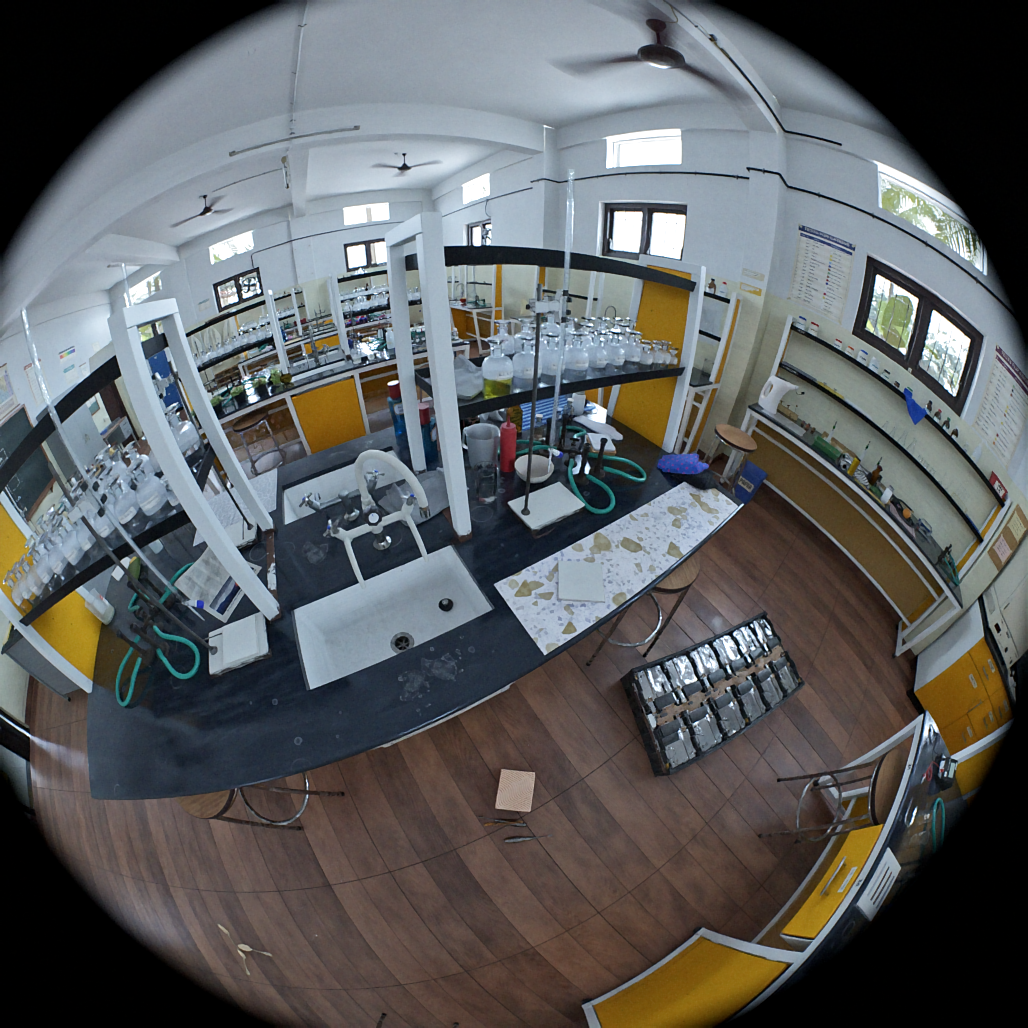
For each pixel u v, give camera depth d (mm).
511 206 3396
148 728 365
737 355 1914
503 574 800
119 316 182
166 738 370
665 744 949
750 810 702
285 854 617
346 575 790
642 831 777
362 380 2548
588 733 1140
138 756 292
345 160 2326
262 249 3891
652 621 1525
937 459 650
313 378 2025
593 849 751
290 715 509
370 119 1242
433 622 911
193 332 1476
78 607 419
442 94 1138
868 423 1119
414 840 793
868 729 694
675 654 1231
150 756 312
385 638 867
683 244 2022
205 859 413
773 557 1780
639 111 1113
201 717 448
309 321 5147
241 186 1827
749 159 829
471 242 4871
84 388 192
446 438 672
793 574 1653
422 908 551
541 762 1060
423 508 655
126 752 278
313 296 5210
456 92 1124
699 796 837
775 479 2015
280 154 1186
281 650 618
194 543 849
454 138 1779
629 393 1294
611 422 1398
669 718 1034
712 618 1500
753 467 2133
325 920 405
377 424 3090
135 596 637
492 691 590
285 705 524
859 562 1388
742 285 1560
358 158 2378
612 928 434
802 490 1799
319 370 2308
